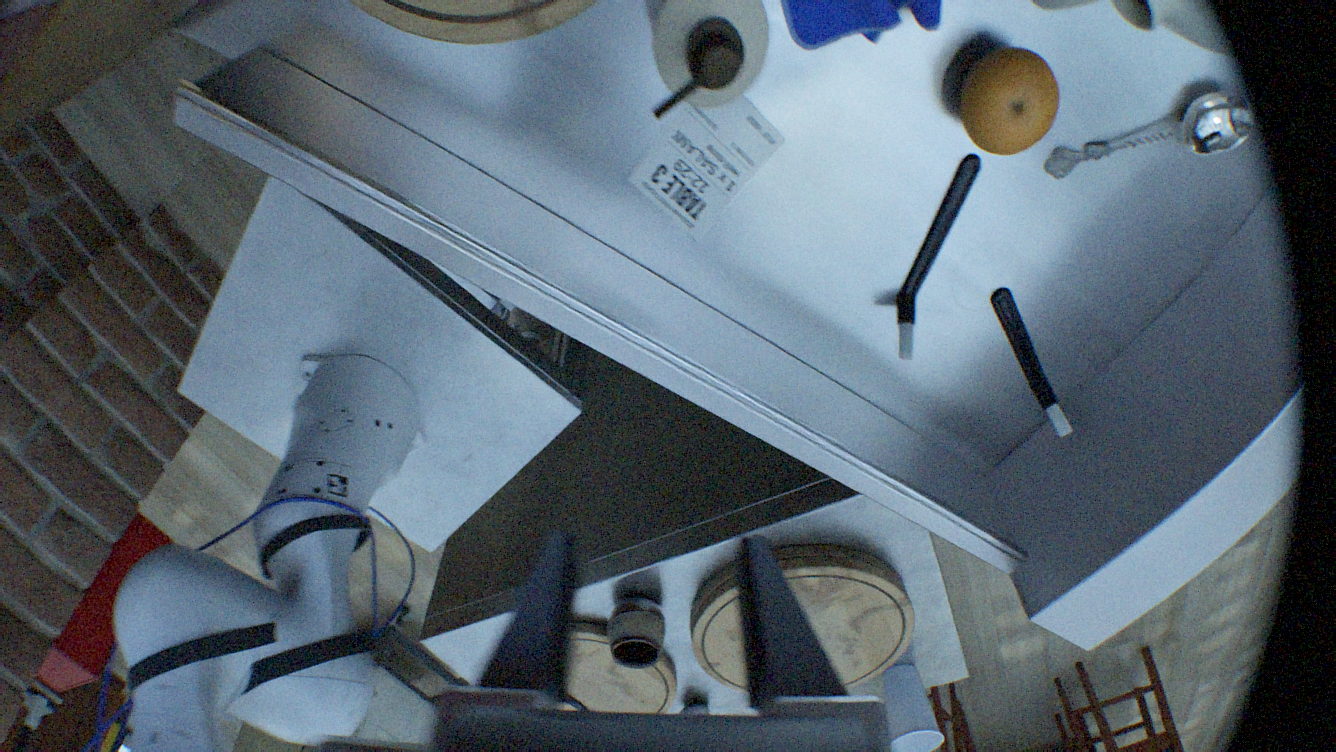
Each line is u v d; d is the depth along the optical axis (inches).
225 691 19.92
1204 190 18.46
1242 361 17.75
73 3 9.12
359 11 17.66
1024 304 21.82
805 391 22.51
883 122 18.58
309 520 24.25
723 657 36.59
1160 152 18.00
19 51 9.26
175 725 17.64
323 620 22.64
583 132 19.47
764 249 21.40
